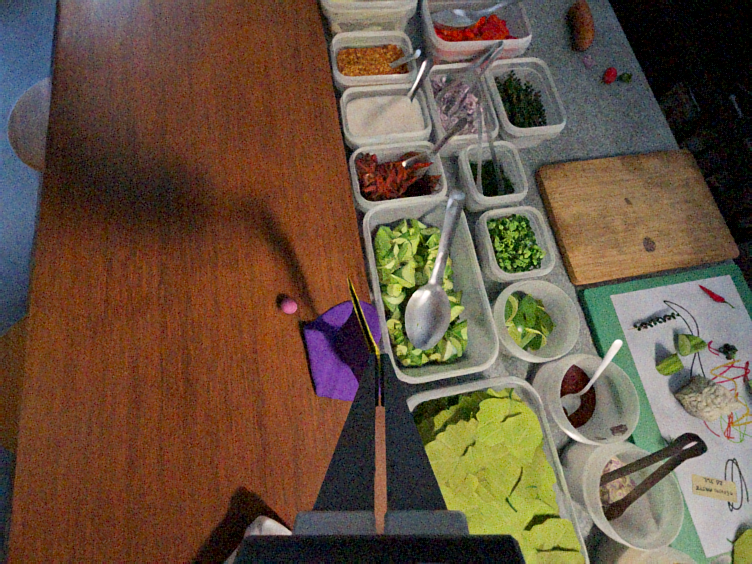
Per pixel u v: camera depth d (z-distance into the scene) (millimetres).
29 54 1547
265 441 331
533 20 595
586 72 571
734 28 1333
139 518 306
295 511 316
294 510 317
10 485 1091
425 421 336
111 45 446
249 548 75
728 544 375
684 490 387
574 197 483
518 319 400
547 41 584
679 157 517
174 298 362
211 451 325
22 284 1266
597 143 531
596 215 477
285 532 303
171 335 351
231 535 307
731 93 1268
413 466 118
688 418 410
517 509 304
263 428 334
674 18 1363
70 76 428
